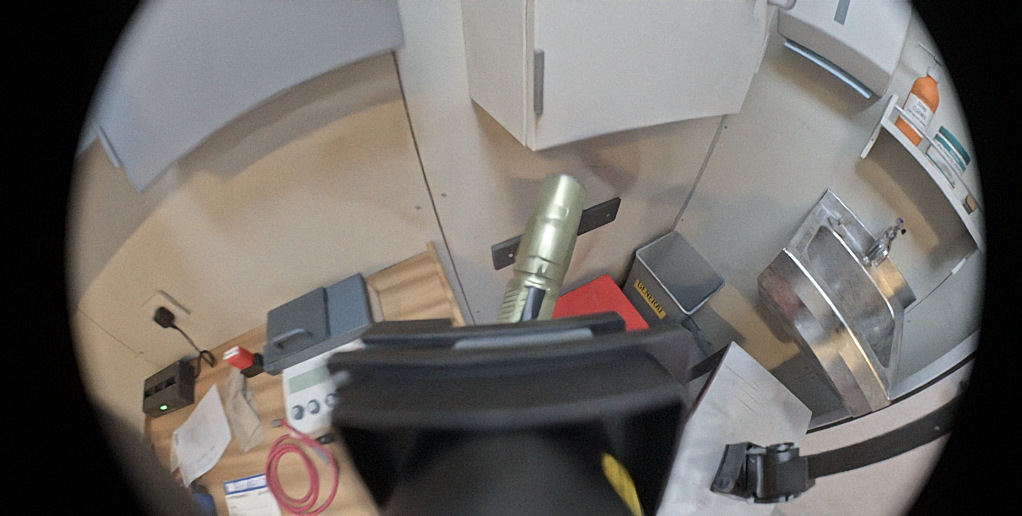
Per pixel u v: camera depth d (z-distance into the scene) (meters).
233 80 0.118
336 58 0.163
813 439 0.395
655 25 0.193
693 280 1.026
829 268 0.443
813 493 0.404
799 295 0.370
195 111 0.107
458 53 0.296
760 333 0.808
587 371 0.061
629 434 0.069
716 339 1.042
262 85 0.139
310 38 0.138
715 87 0.295
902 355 0.264
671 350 0.066
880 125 0.220
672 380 0.052
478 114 0.378
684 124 0.622
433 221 0.486
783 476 0.187
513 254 0.650
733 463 0.311
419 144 0.367
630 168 0.653
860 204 0.370
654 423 0.063
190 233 0.224
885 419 0.195
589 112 0.245
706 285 0.967
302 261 0.389
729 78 0.292
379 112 0.304
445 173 0.426
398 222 0.448
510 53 0.206
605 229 0.814
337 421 0.050
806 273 0.348
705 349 1.118
